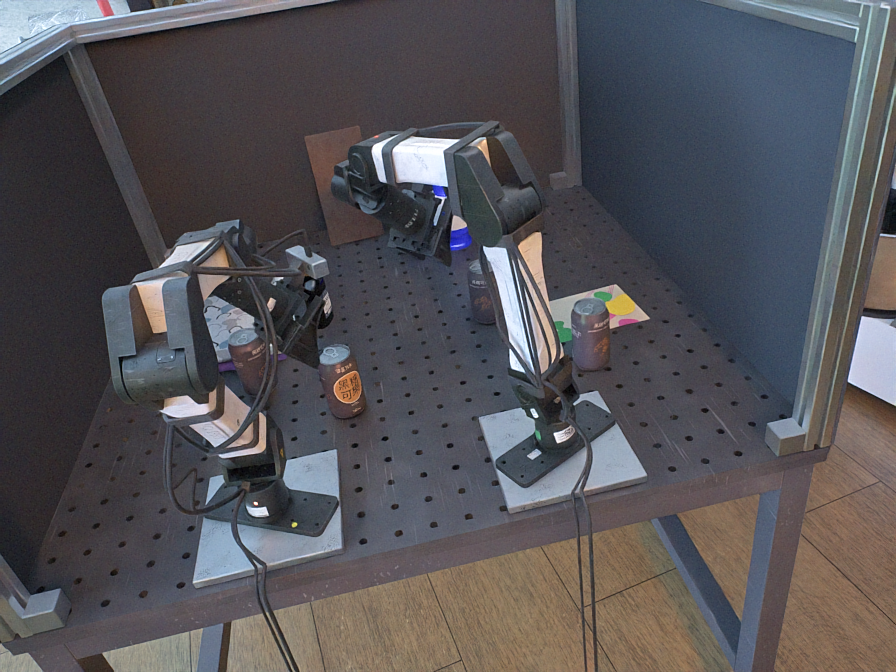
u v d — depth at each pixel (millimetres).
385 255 1729
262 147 1759
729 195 1149
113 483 1157
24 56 1265
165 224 1817
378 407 1231
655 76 1330
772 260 1064
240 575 956
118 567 1005
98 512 1105
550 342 977
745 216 1114
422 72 1733
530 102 1821
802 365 971
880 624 1642
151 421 1286
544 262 1591
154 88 1644
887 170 788
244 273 814
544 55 1765
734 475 1014
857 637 1623
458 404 1209
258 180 1800
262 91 1690
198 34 1602
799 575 1773
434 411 1201
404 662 1718
